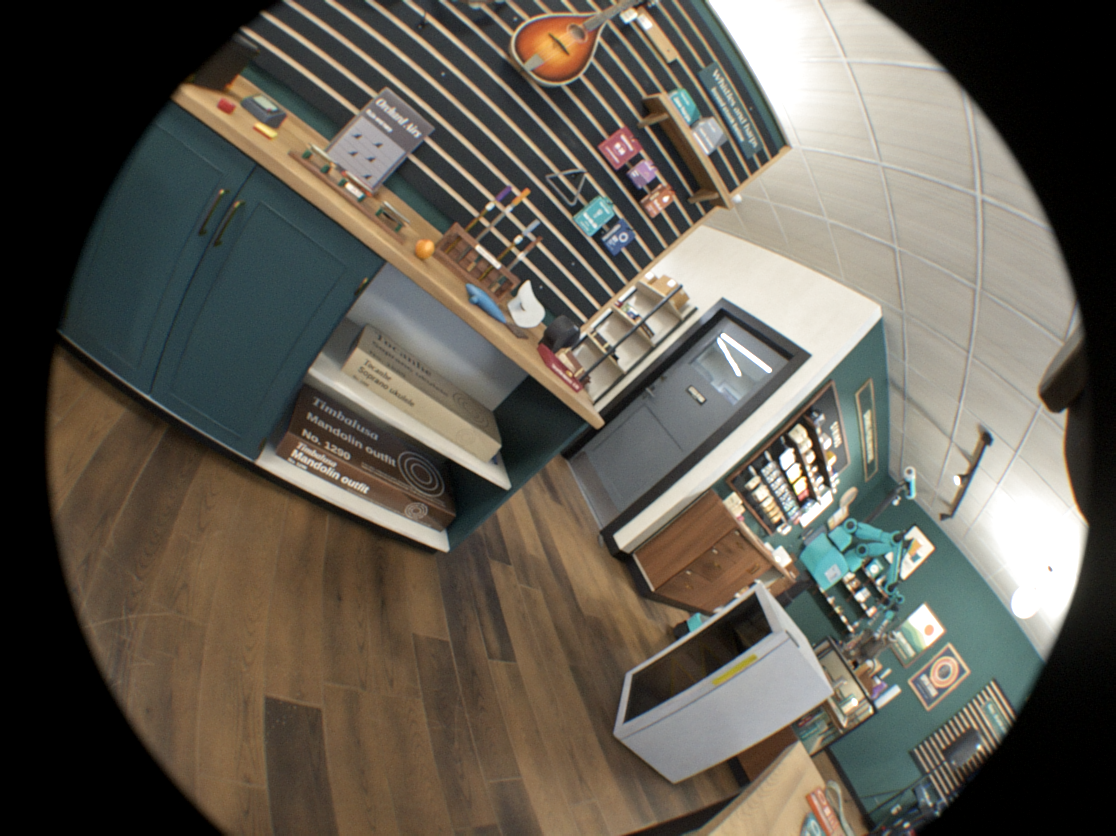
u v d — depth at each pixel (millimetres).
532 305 1489
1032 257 867
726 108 1196
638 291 4465
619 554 3083
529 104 1048
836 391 2868
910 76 806
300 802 497
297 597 918
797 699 1265
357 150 929
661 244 1524
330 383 976
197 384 772
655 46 983
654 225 1463
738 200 3100
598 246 1454
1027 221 779
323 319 837
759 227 3250
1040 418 1321
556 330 1350
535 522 2501
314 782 563
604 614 2287
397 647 1081
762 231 3264
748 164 1385
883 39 748
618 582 2799
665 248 1540
